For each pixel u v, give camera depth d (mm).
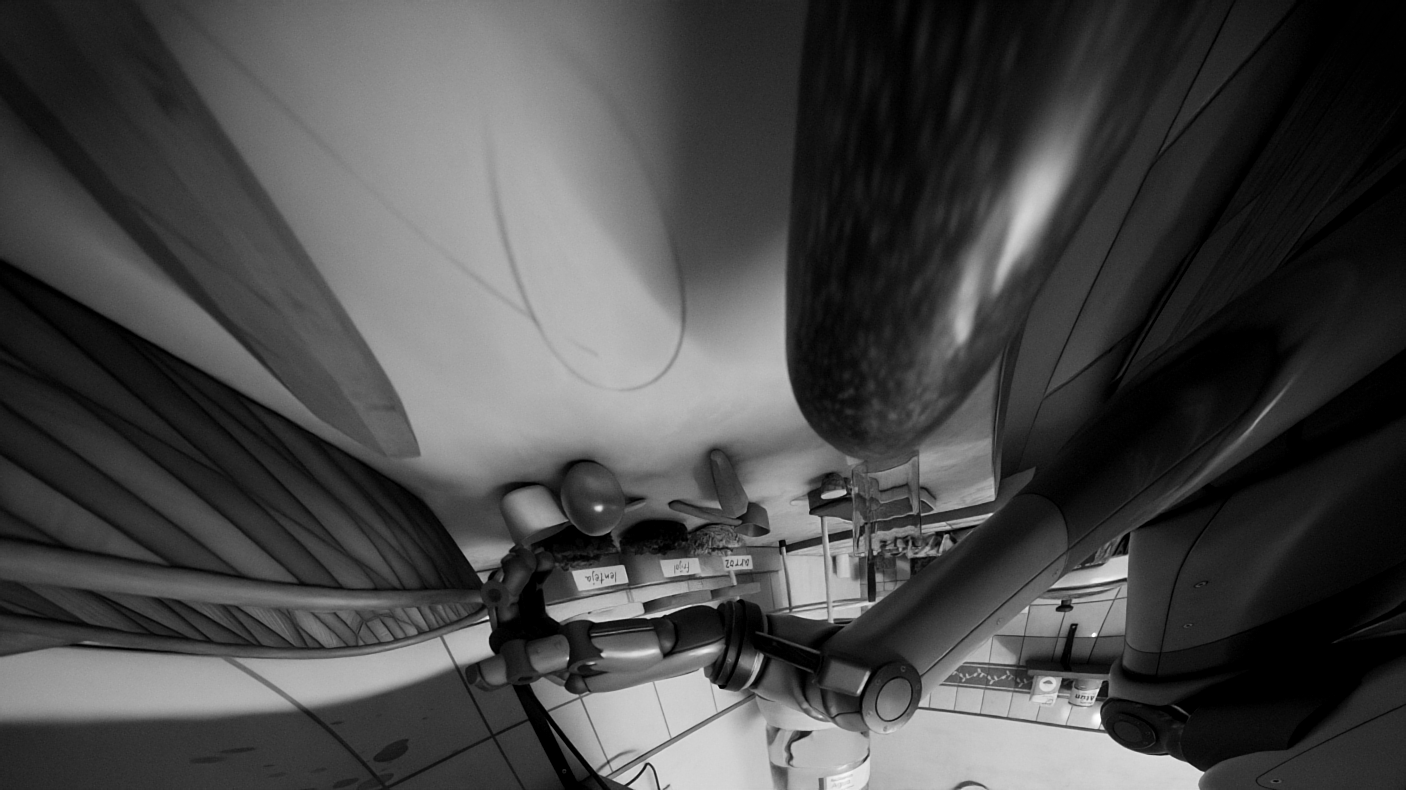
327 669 261
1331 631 224
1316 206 341
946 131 53
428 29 77
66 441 107
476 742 386
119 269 106
